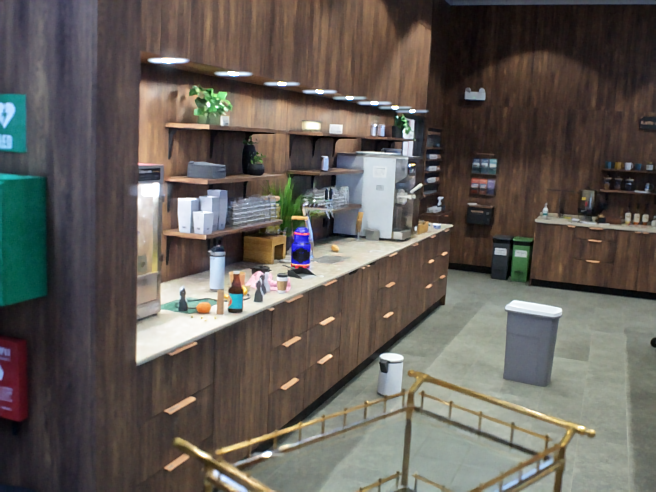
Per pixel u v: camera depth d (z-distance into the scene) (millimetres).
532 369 5558
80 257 2470
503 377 5697
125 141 2535
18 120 2496
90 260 2455
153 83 3916
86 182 2422
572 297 8995
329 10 5162
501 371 5866
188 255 4431
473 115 10185
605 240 9175
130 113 2544
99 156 2415
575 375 5853
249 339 3678
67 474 2616
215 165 4130
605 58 9460
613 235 9132
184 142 4260
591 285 9305
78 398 2551
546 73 9756
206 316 3484
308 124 5539
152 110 3934
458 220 10447
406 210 6677
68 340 2535
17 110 2492
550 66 9726
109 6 2378
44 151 2472
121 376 2654
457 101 10243
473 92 10077
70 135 2423
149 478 2950
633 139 9457
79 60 2373
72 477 2609
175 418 3093
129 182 2581
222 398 3472
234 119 4784
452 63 10203
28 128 2486
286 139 5565
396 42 6727
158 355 2885
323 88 5209
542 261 9496
